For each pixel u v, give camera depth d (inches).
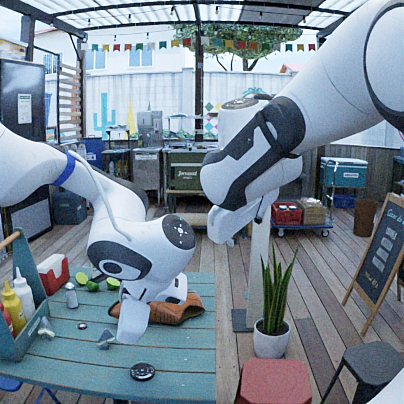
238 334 84.35
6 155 16.32
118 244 20.89
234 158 18.12
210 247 144.60
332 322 87.93
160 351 34.46
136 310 25.71
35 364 30.31
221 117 23.23
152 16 195.80
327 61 12.32
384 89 7.29
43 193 153.79
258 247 80.41
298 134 14.31
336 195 217.80
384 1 9.37
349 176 201.74
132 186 24.45
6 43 118.26
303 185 225.96
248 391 42.29
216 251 140.28
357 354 48.13
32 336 33.97
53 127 263.01
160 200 225.10
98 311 41.74
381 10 7.06
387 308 91.54
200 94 213.42
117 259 20.86
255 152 16.60
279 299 71.17
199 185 150.01
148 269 22.12
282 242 150.05
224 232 27.46
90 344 34.85
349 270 119.62
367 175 222.37
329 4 149.79
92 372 30.34
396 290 101.83
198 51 204.13
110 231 21.21
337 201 207.41
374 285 82.07
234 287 109.83
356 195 226.21
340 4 147.92
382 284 78.45
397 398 8.43
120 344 35.48
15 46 125.84
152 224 21.87
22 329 32.13
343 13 155.97
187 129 392.65
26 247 37.31
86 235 156.71
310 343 78.95
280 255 135.64
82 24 197.21
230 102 23.42
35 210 147.79
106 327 38.36
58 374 29.39
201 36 203.22
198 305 40.72
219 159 19.43
